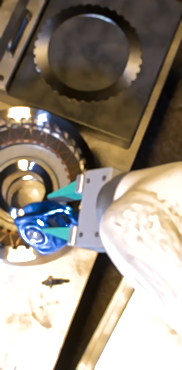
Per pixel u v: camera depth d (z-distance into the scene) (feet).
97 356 5.140
